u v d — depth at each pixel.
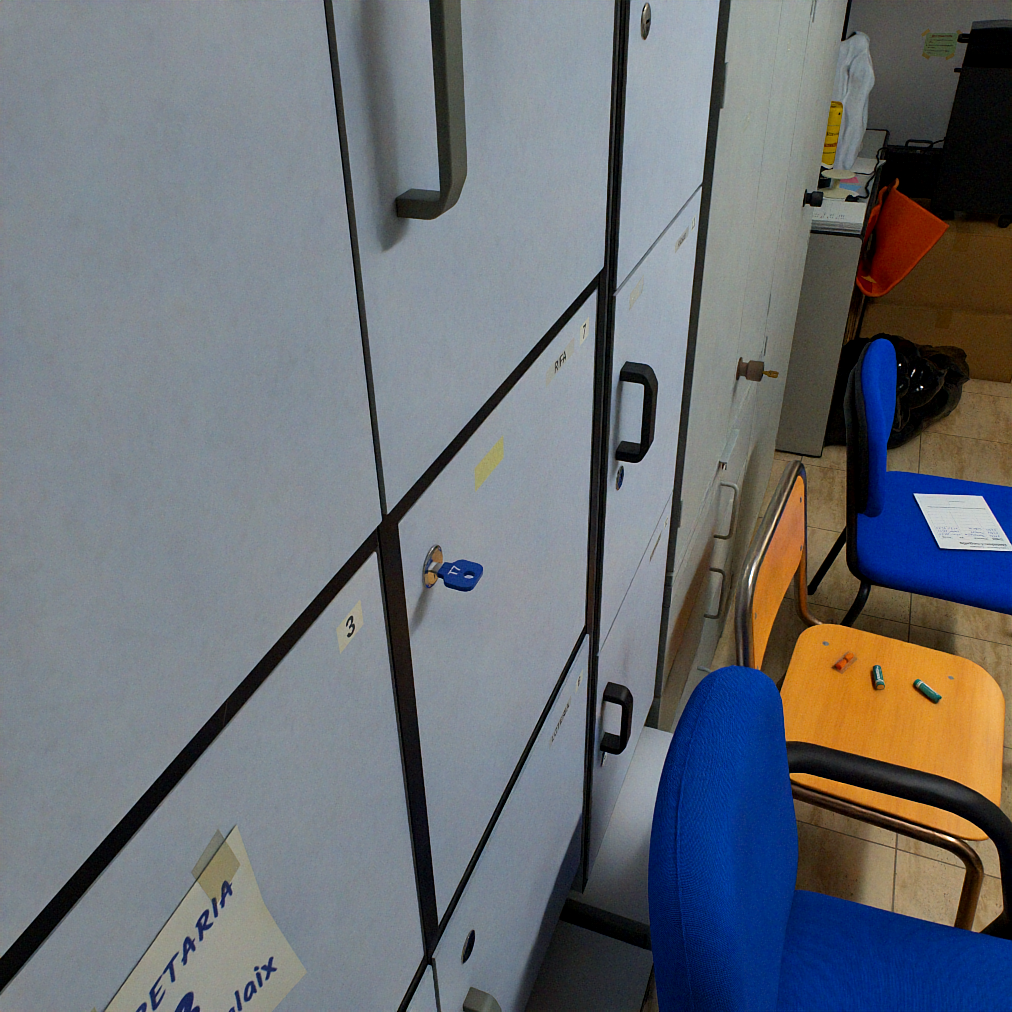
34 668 0.249
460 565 0.508
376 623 0.456
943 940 1.254
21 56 0.211
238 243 0.295
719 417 1.483
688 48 0.823
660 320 0.934
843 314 2.830
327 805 0.444
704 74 0.907
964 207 3.381
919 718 1.591
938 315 3.492
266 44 0.289
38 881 0.266
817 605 2.493
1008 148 3.234
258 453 0.327
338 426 0.375
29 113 0.216
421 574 0.498
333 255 0.348
